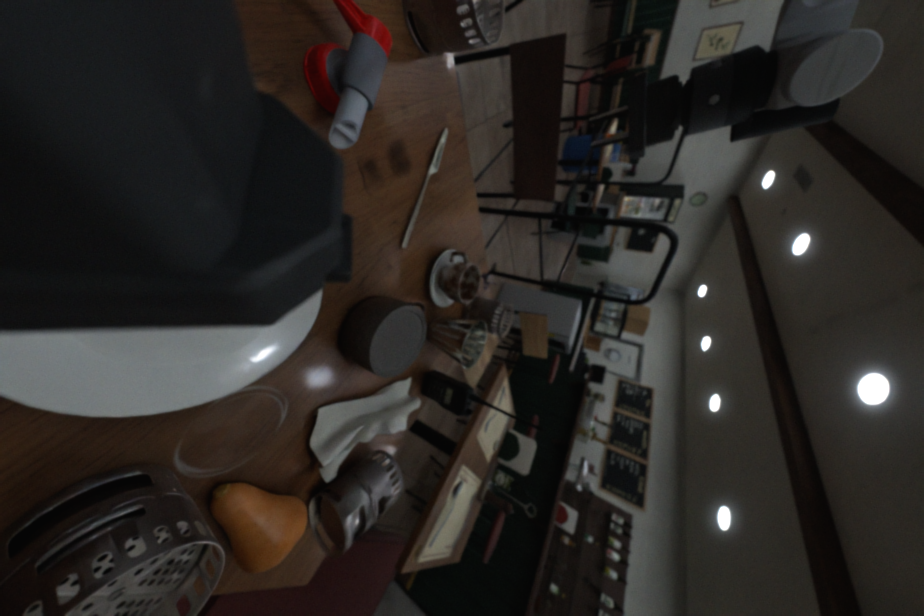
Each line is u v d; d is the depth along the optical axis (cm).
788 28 32.9
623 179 585.0
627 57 205.6
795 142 357.0
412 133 38.7
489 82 177.0
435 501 79.1
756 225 403.8
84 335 17.6
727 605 261.4
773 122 35.0
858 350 198.6
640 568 359.0
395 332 35.6
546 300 259.2
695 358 503.9
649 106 39.0
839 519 181.2
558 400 306.9
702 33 398.3
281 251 5.1
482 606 202.1
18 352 15.4
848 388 198.6
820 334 236.1
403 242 41.3
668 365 558.5
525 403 310.8
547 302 257.9
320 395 35.3
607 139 45.1
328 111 28.1
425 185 43.2
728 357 383.8
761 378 299.8
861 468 176.0
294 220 5.4
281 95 24.3
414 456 204.6
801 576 196.7
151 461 22.3
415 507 219.5
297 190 5.7
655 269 691.9
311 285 6.6
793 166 346.8
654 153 526.8
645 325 370.6
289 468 33.8
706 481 356.2
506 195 103.5
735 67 32.6
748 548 253.9
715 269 521.1
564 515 226.8
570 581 359.2
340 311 35.0
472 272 54.4
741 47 390.9
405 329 37.3
